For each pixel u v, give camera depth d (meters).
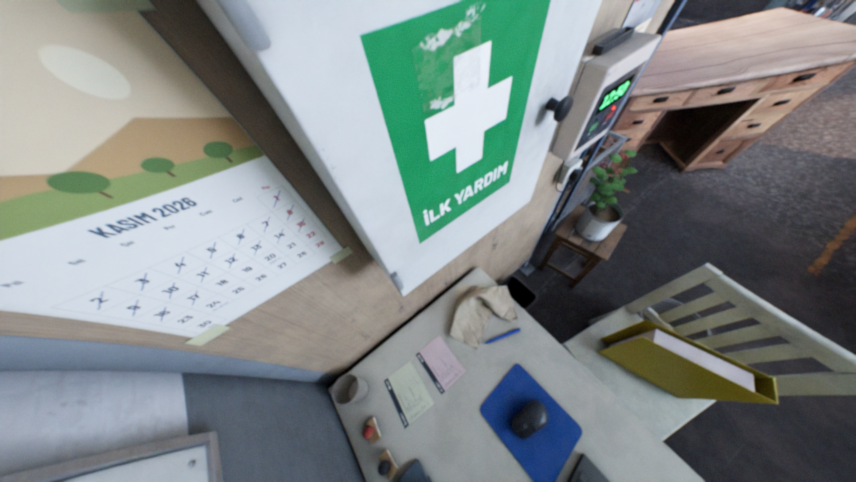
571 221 1.452
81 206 0.229
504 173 0.385
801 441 1.256
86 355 0.313
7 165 0.201
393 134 0.210
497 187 0.400
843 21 3.206
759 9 3.912
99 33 0.186
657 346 0.798
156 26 0.196
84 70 0.191
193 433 0.371
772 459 1.221
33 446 0.268
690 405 0.964
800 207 1.970
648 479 0.638
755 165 2.241
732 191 2.097
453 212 0.359
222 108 0.237
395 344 0.838
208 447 0.355
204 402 0.410
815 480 1.194
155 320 0.325
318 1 0.135
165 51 0.203
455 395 0.746
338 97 0.167
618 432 0.684
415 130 0.223
